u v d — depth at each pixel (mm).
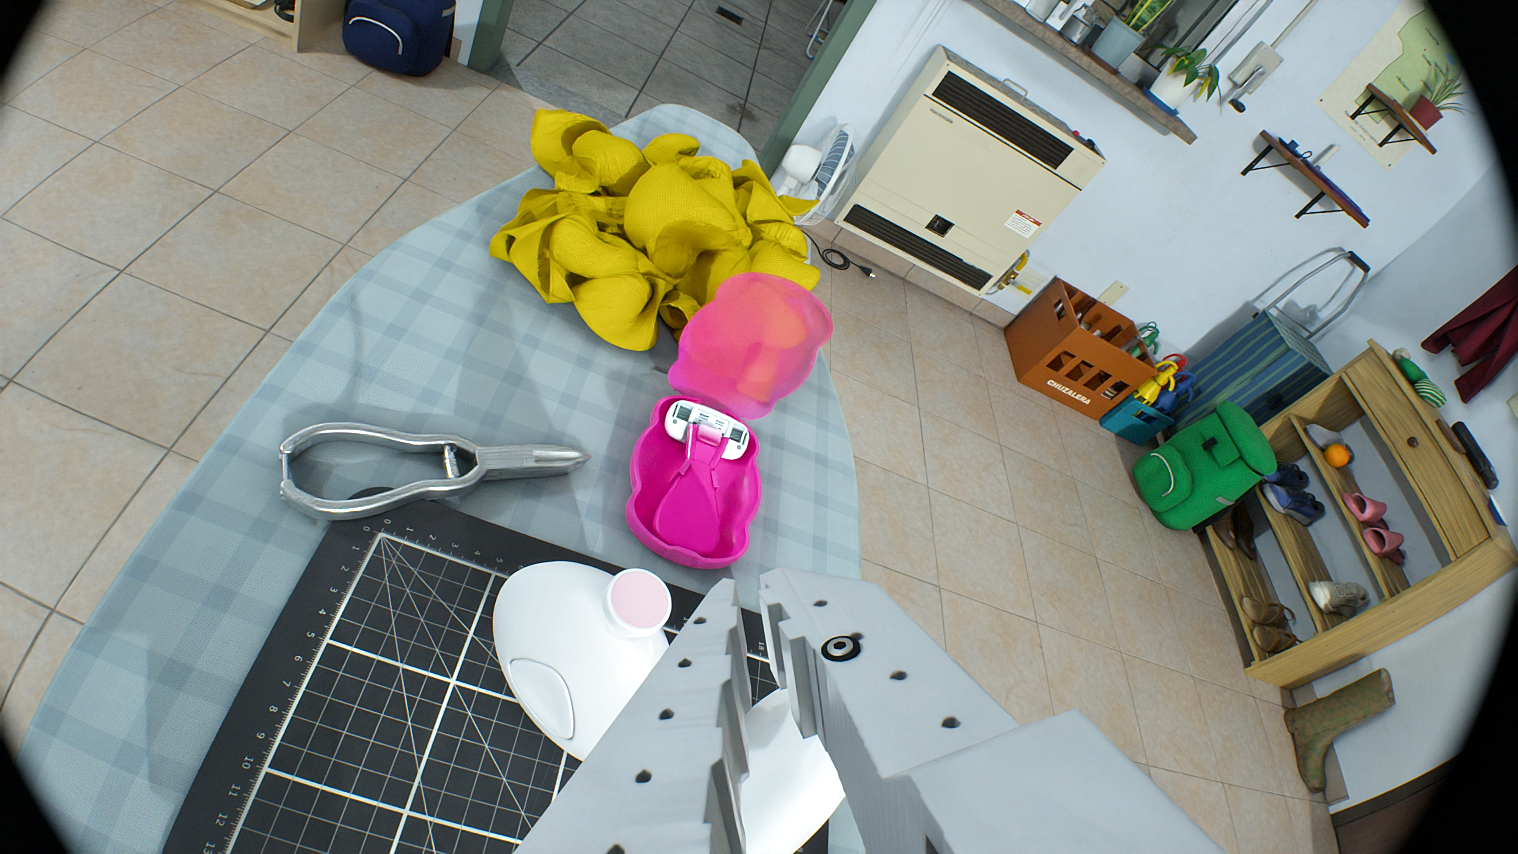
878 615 95
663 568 339
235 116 1573
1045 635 1708
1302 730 1889
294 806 212
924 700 77
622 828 67
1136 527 2228
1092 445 2433
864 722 76
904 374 2163
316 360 324
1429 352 2020
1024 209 2153
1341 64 1823
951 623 1592
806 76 2147
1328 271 2324
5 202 1140
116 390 1063
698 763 74
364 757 232
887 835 69
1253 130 2019
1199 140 2072
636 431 386
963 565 1734
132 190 1309
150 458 1028
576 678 217
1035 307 2535
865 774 75
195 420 1103
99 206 1249
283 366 314
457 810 235
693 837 65
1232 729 1810
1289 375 2275
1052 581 1854
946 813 52
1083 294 2504
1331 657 1891
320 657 245
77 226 1198
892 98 2113
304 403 307
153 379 1106
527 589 233
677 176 426
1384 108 1880
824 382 493
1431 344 1938
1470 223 1966
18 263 1092
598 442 370
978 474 2007
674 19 3228
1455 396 1889
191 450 1069
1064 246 2406
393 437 308
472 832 232
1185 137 1942
